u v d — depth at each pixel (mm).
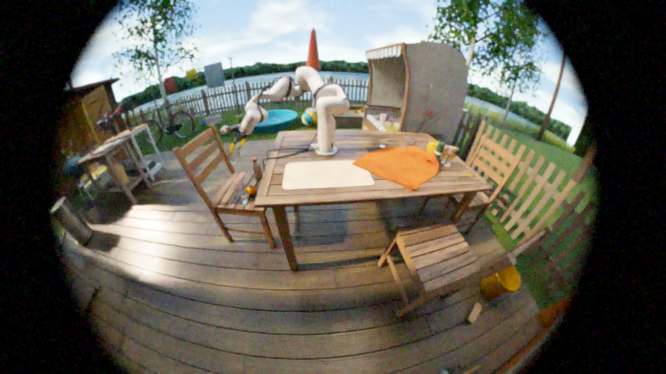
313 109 4448
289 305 938
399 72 2170
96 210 1135
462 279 422
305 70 853
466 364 511
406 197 696
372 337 772
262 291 1000
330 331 813
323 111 804
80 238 822
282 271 1131
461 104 1411
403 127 1593
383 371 601
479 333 643
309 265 1179
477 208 1078
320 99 790
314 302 962
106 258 884
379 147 1037
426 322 799
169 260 1068
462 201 907
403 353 670
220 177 2040
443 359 583
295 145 1059
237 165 2271
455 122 1549
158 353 501
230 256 1191
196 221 1441
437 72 1224
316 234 1404
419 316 845
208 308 845
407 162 903
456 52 1074
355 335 789
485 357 498
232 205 1029
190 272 1028
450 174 835
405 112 1491
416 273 705
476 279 365
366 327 824
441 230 874
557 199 678
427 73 1239
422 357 627
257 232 1171
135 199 1532
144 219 1376
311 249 1288
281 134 1215
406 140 1104
